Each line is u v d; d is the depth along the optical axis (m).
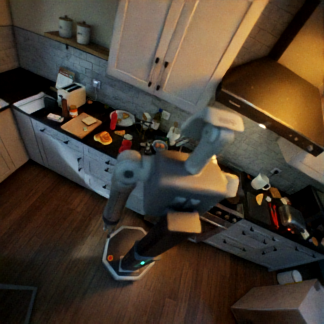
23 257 1.305
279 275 1.976
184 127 0.494
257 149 1.560
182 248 1.888
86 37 1.201
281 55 0.822
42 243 1.438
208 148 0.486
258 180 1.576
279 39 0.938
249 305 1.415
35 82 1.595
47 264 1.345
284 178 1.681
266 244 1.573
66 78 1.552
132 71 1.089
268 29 0.941
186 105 1.138
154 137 1.636
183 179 0.545
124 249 1.449
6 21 1.304
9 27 1.355
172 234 0.561
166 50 0.936
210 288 1.675
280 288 1.423
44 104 1.345
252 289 1.754
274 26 0.919
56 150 1.560
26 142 1.635
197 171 0.561
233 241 1.715
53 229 1.555
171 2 0.768
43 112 1.349
